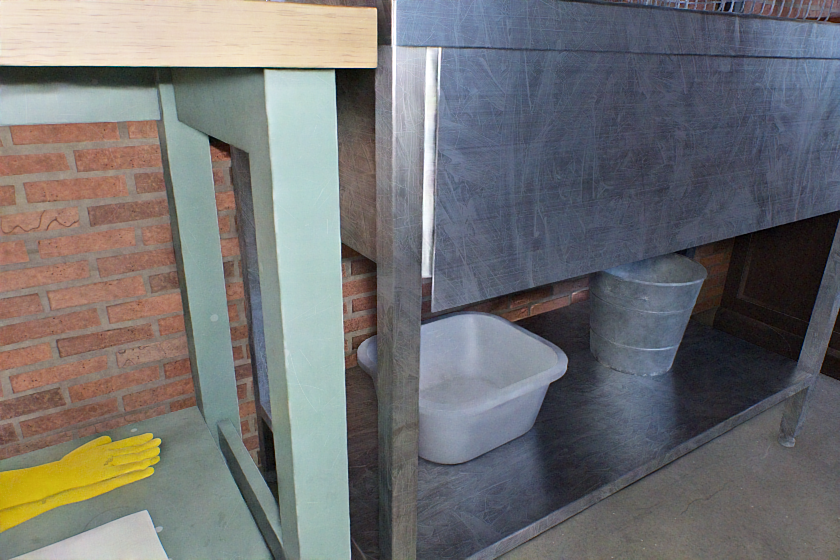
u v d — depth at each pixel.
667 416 1.128
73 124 0.882
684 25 0.662
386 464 0.676
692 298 1.203
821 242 1.647
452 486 0.933
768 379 1.267
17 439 0.980
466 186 0.572
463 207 0.579
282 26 0.425
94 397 1.030
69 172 0.901
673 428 1.091
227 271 1.087
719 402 1.178
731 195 0.842
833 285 1.221
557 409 1.143
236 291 1.109
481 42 0.522
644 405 1.162
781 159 0.886
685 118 0.727
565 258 0.687
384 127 0.539
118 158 0.928
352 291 1.252
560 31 0.567
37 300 0.930
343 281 1.234
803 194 0.961
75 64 0.366
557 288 1.618
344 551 0.694
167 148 0.891
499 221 0.611
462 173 0.565
